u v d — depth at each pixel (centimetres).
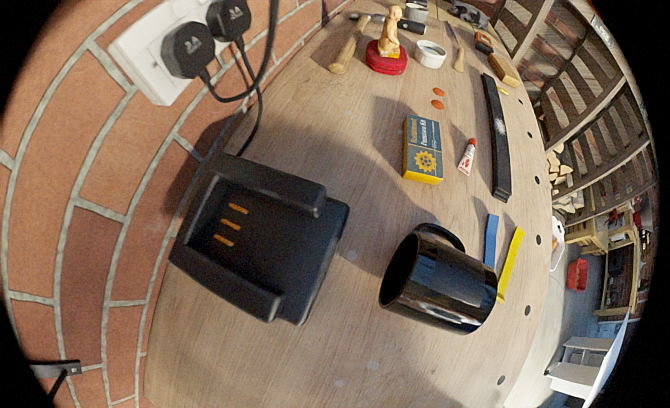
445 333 19.0
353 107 29.1
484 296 12.9
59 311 5.3
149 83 10.5
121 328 14.4
